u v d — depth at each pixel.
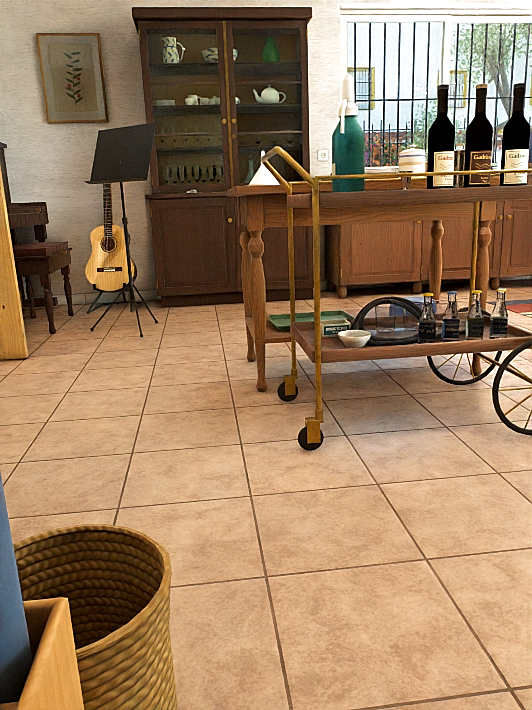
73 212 4.472
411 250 4.378
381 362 2.683
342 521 1.374
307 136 4.189
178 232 4.171
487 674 0.922
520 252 4.481
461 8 4.538
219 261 4.259
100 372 2.695
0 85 4.195
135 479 1.625
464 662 0.947
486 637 0.999
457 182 1.872
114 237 4.216
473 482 1.536
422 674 0.927
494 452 1.709
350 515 1.399
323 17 4.342
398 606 1.082
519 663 0.941
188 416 2.093
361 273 4.376
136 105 4.337
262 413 2.095
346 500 1.469
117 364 2.821
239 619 1.064
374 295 4.523
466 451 1.723
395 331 2.042
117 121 4.349
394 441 1.812
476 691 0.891
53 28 4.145
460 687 0.899
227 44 3.975
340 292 4.419
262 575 1.187
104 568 0.854
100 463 1.736
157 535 1.345
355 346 1.807
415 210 2.218
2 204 2.777
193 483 1.589
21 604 0.472
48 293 3.507
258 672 0.943
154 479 1.621
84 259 4.569
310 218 2.178
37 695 0.427
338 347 1.852
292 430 1.930
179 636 1.028
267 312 3.996
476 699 0.877
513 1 4.476
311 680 0.923
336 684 0.914
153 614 0.673
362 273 4.377
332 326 1.986
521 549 1.241
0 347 2.949
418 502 1.447
